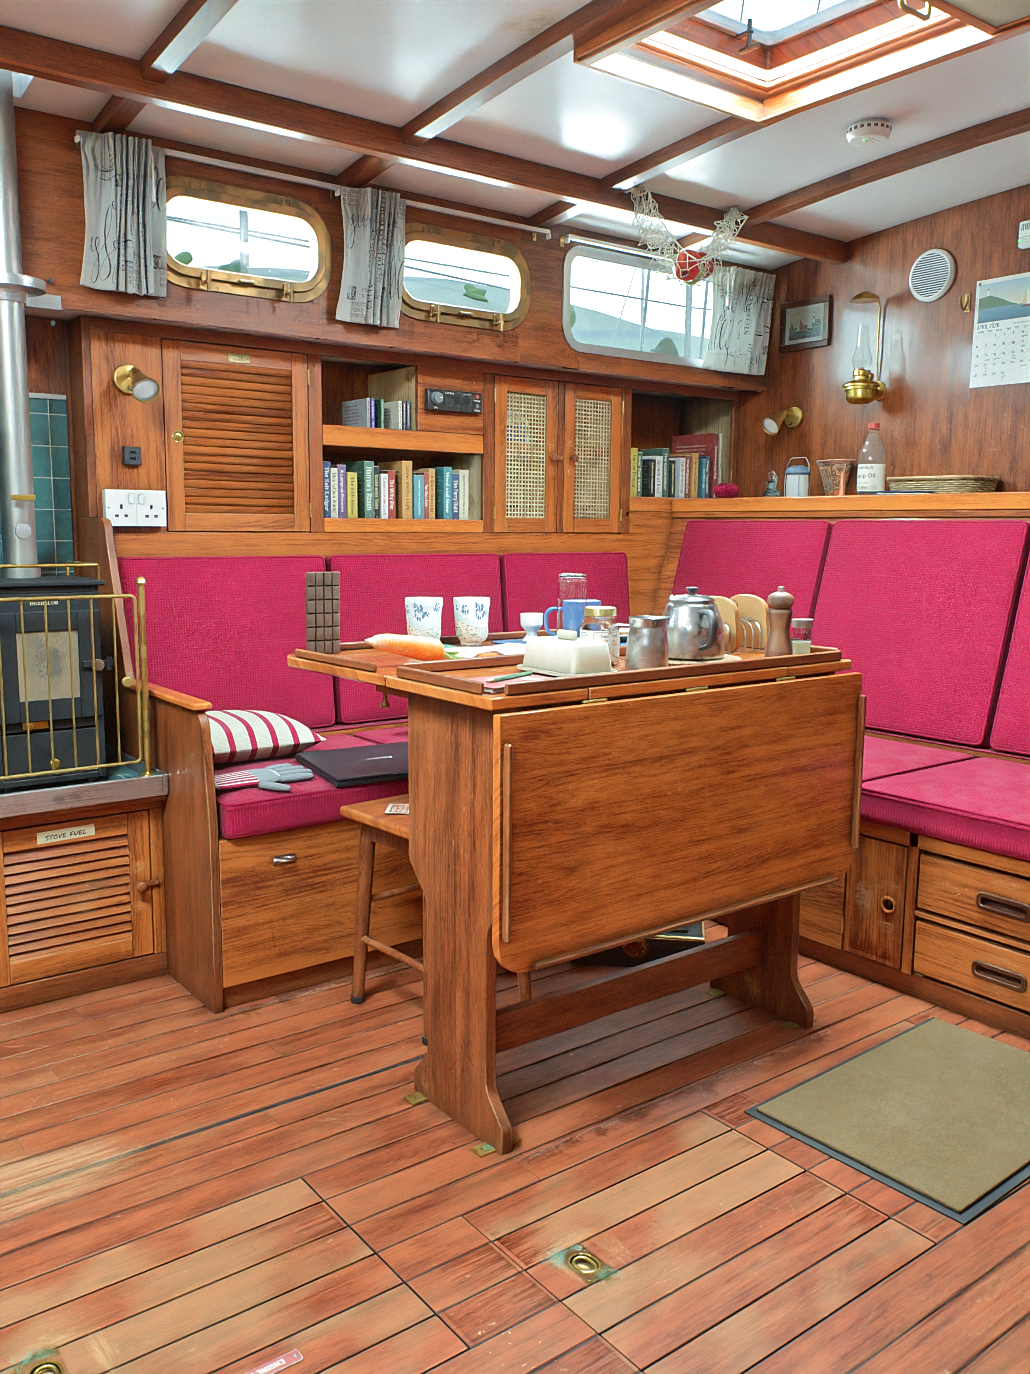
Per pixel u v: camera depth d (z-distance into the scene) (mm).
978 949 2246
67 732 2336
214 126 2517
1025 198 3110
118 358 2670
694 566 3632
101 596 2273
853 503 3249
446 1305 1433
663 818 1845
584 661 1828
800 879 2088
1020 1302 1447
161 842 2437
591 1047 2147
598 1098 1955
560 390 3486
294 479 2980
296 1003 2334
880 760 2652
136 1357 1342
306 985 2415
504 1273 1495
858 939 2475
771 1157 1777
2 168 2263
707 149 2692
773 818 2019
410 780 1904
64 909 2333
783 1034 2208
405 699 3151
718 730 1902
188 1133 1836
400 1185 1693
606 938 1798
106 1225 1591
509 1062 2084
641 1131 1850
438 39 2182
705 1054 2122
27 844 2267
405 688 1817
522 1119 1884
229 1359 1339
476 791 1749
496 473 3375
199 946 2316
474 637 2345
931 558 2968
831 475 3555
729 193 3097
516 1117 1890
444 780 1819
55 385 2685
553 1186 1695
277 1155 1774
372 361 3327
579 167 2862
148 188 2464
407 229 2955
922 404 3410
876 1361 1342
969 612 2857
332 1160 1758
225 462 2868
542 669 1878
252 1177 1711
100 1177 1708
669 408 4158
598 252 3353
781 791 2023
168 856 2421
